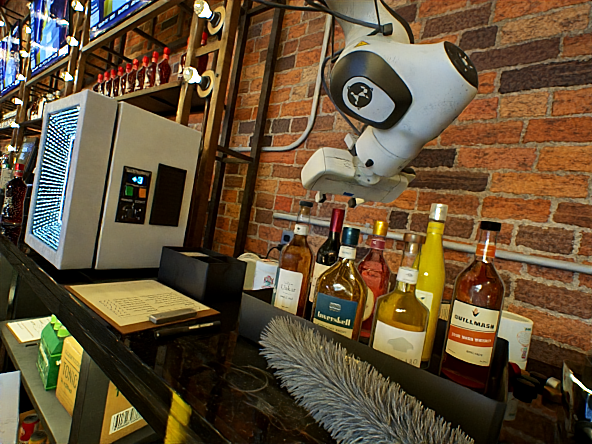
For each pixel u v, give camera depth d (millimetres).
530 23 851
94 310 608
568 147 778
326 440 359
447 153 953
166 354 491
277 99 1429
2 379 383
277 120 1416
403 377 410
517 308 812
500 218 853
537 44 837
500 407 344
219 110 1195
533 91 833
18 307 1448
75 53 2446
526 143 832
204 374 453
